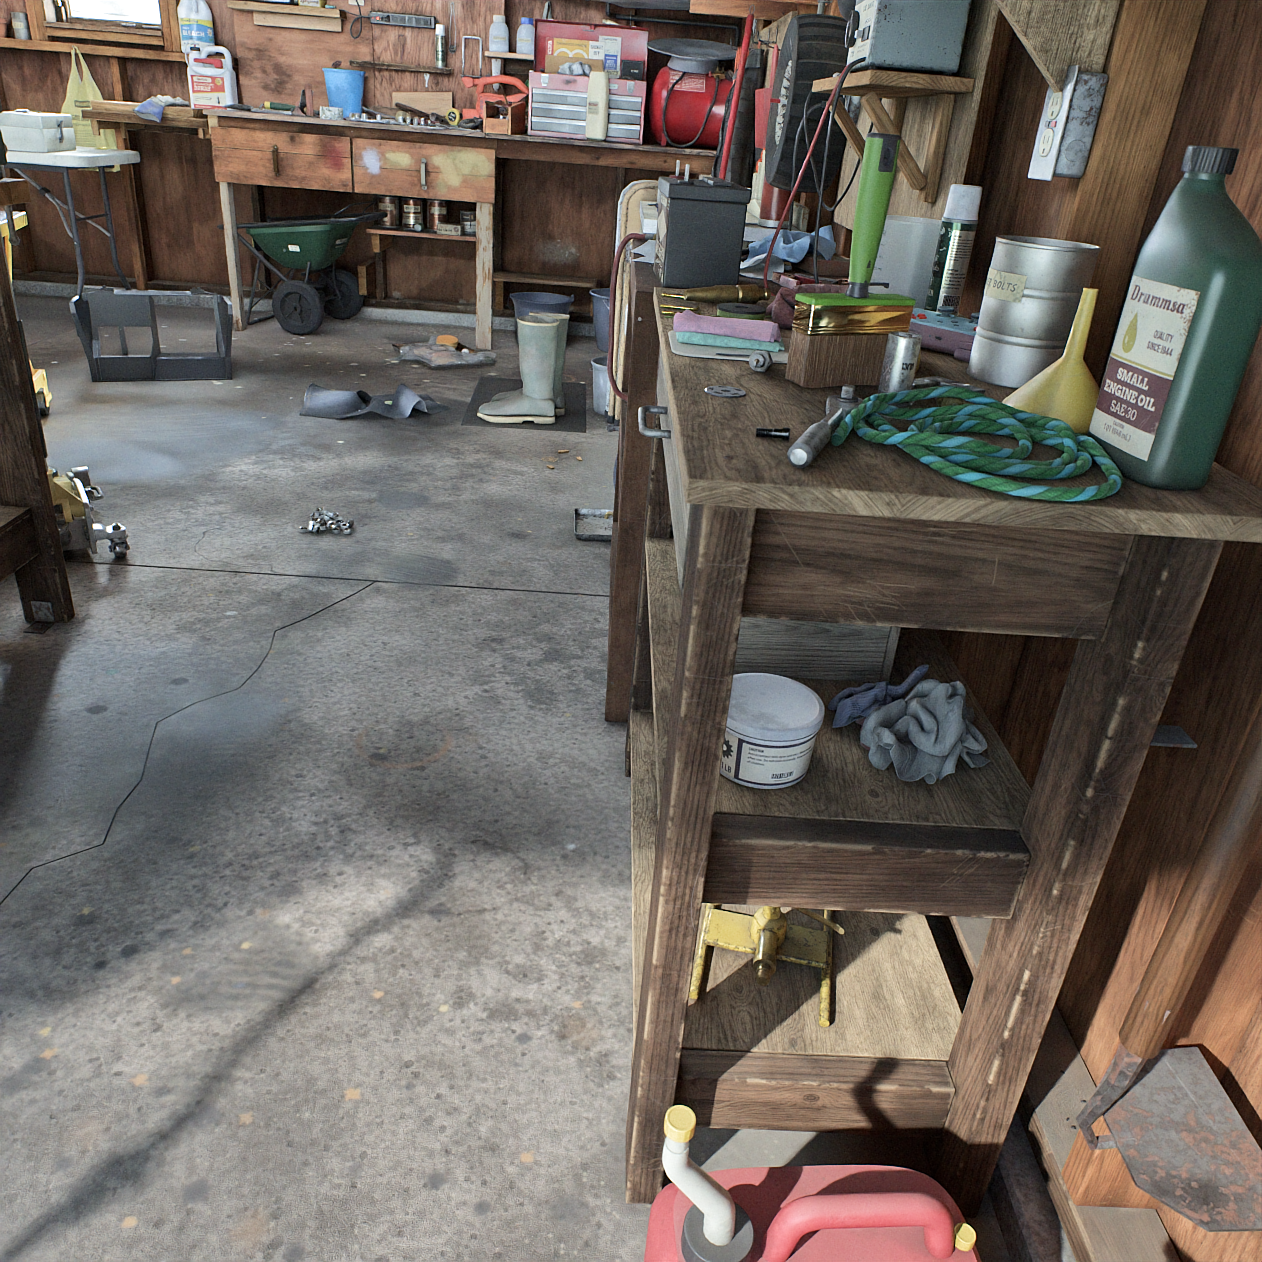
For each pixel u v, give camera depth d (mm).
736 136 3609
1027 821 948
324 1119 1144
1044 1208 1048
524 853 1578
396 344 4689
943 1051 1120
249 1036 1236
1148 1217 1007
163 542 2537
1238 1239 894
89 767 1692
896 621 820
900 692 1085
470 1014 1291
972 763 1045
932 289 1353
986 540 788
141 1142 1103
